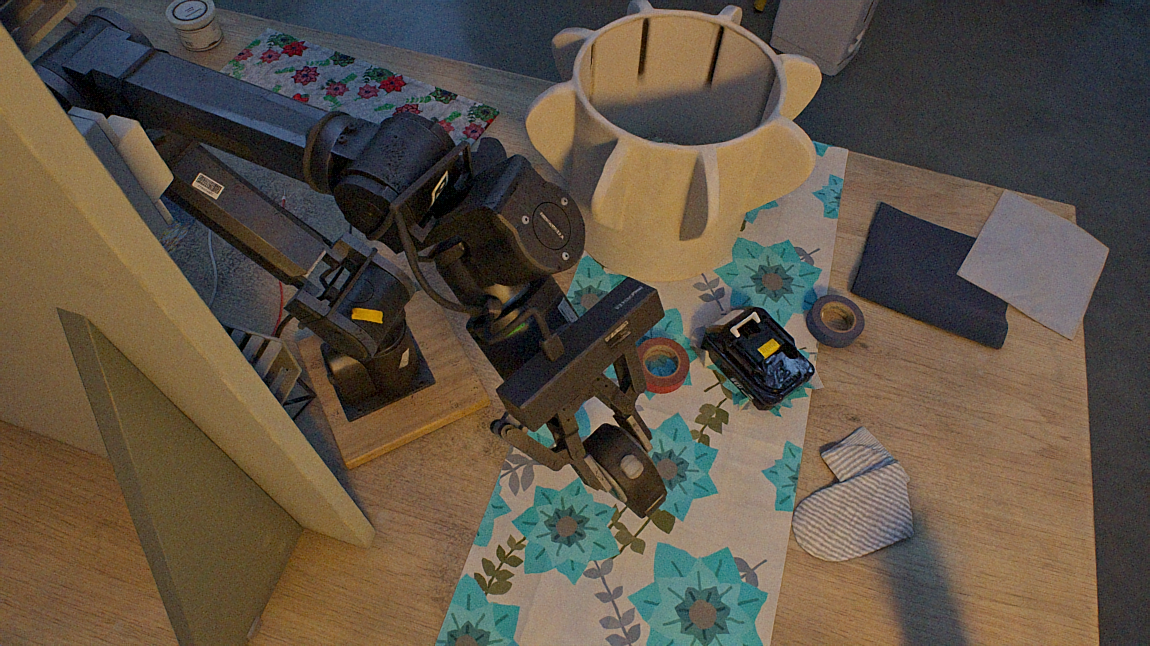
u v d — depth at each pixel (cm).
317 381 78.5
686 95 89.3
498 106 102.9
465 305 47.9
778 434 78.0
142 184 39.3
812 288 87.7
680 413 79.0
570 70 83.1
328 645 66.7
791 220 93.0
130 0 114.5
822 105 230.7
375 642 66.9
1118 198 213.1
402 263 88.8
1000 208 94.6
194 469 51.1
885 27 251.5
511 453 76.5
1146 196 213.8
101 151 36.0
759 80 79.8
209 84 50.1
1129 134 227.1
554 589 69.5
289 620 67.8
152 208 40.5
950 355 83.4
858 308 84.1
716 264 88.7
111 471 74.8
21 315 41.4
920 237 91.5
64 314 38.2
